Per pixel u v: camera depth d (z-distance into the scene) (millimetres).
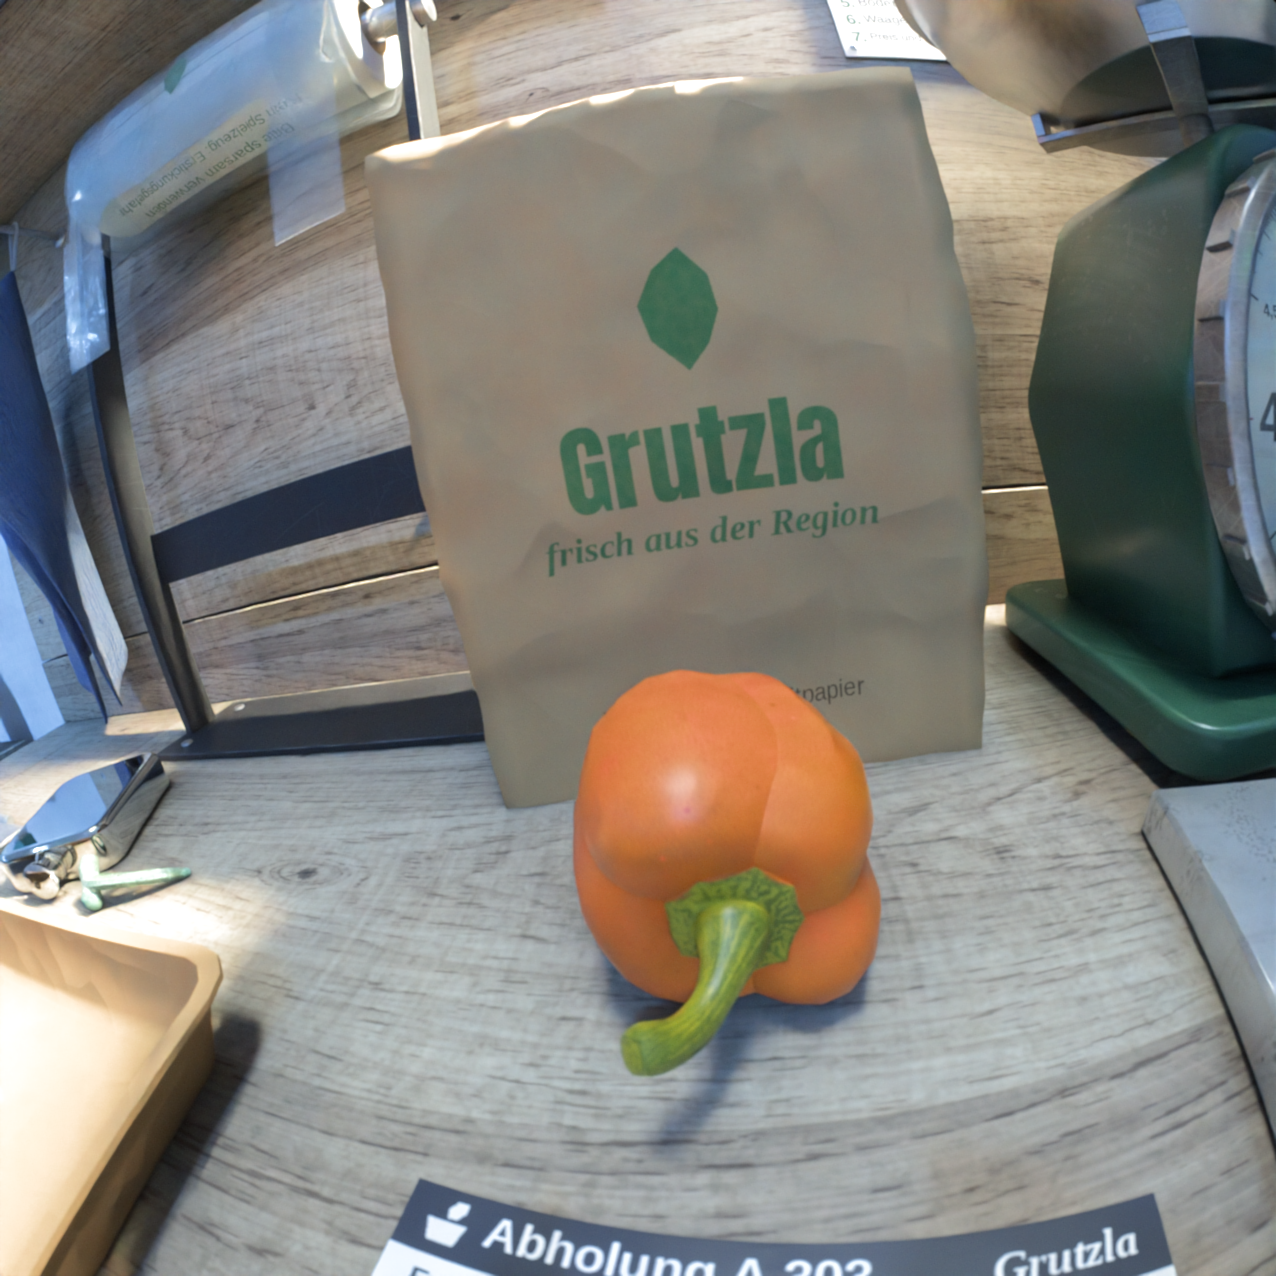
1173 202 113
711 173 151
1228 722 129
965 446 171
